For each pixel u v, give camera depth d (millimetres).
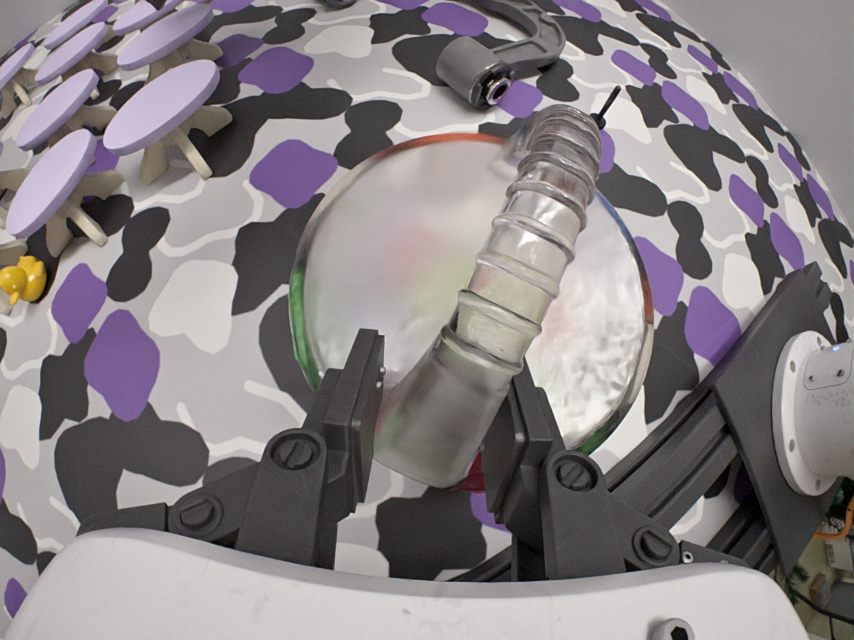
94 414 179
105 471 171
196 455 182
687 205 265
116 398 184
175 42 206
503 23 312
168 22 210
